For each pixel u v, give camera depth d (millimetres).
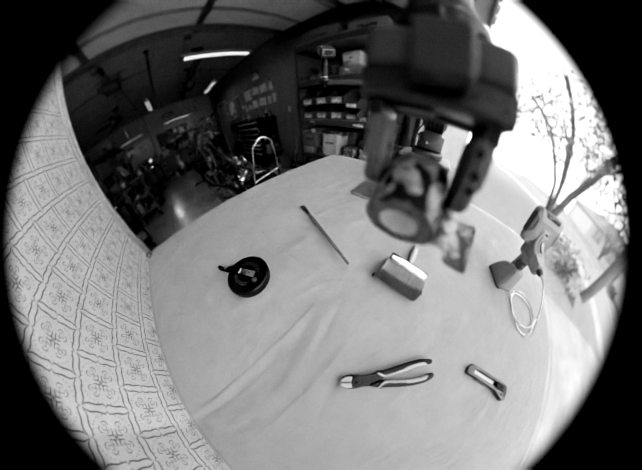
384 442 97
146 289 273
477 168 51
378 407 146
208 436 90
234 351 217
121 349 90
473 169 53
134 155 2580
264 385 179
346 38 673
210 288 308
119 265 198
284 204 541
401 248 375
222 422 119
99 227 153
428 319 240
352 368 199
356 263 350
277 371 198
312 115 1451
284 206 531
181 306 269
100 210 166
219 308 275
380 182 100
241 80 2282
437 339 208
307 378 191
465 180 59
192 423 98
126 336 119
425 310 254
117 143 1818
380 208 97
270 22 620
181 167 3749
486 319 202
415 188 75
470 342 182
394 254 325
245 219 489
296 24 727
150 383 99
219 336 234
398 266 299
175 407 102
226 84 2644
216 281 322
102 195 171
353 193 574
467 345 180
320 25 818
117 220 242
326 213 491
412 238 102
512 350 122
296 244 400
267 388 176
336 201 541
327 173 736
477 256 331
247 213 514
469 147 56
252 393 167
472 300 244
